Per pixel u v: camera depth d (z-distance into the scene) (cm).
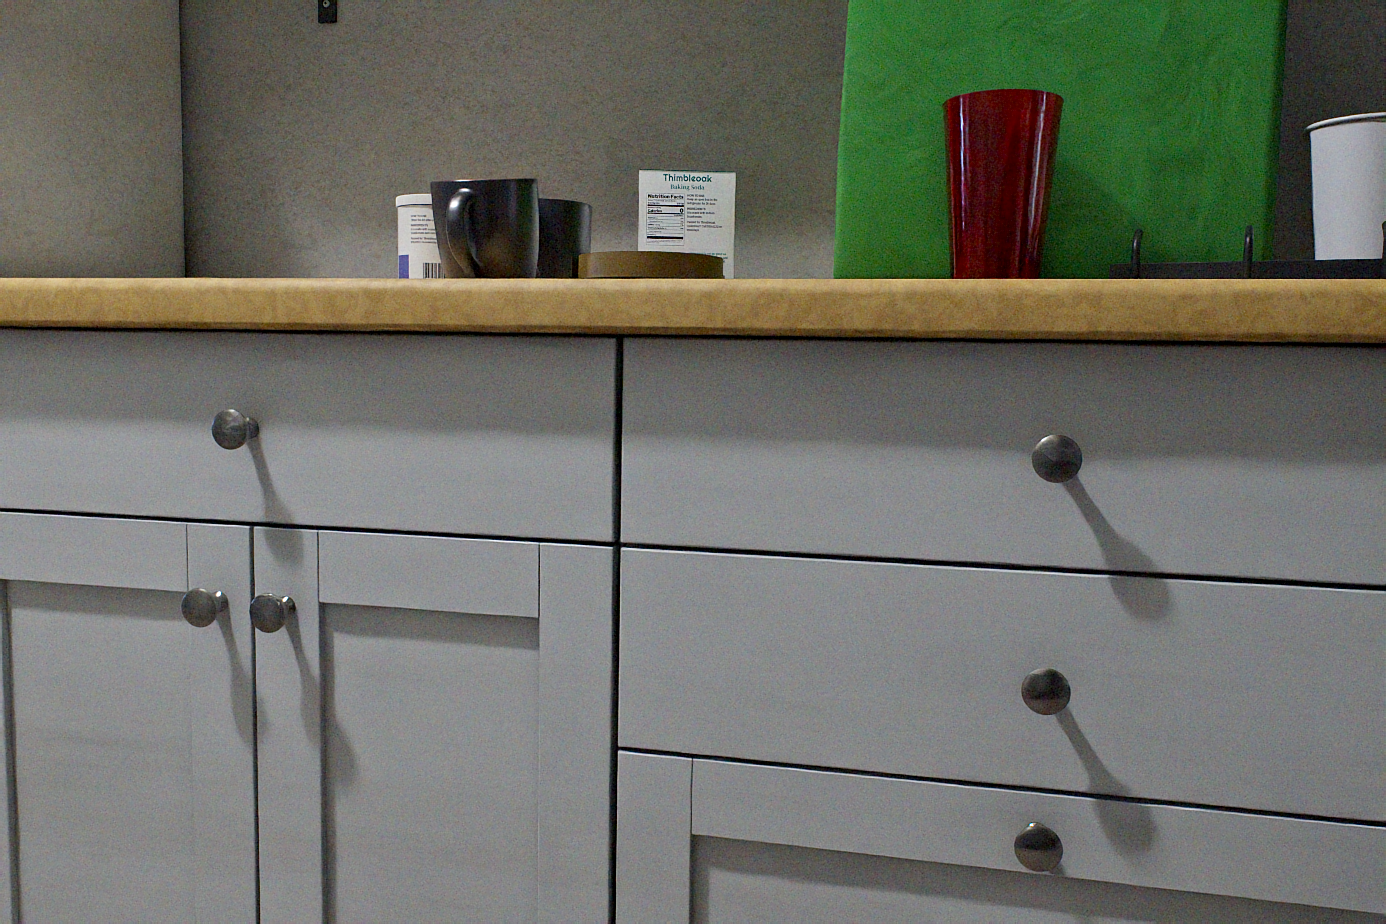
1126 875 75.0
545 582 82.8
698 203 103.8
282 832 89.8
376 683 87.6
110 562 91.4
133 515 90.7
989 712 76.2
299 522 87.1
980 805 76.9
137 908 94.5
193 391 88.3
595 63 118.2
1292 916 73.6
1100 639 74.2
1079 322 70.5
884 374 75.9
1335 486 70.2
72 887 95.9
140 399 89.4
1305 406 70.2
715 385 78.7
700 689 80.8
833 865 80.4
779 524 78.4
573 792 83.7
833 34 112.4
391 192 124.7
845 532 77.4
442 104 122.5
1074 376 73.2
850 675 78.2
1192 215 82.1
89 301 87.0
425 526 84.7
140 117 122.0
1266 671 72.0
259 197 128.5
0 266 104.9
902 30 86.4
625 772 82.6
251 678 89.3
